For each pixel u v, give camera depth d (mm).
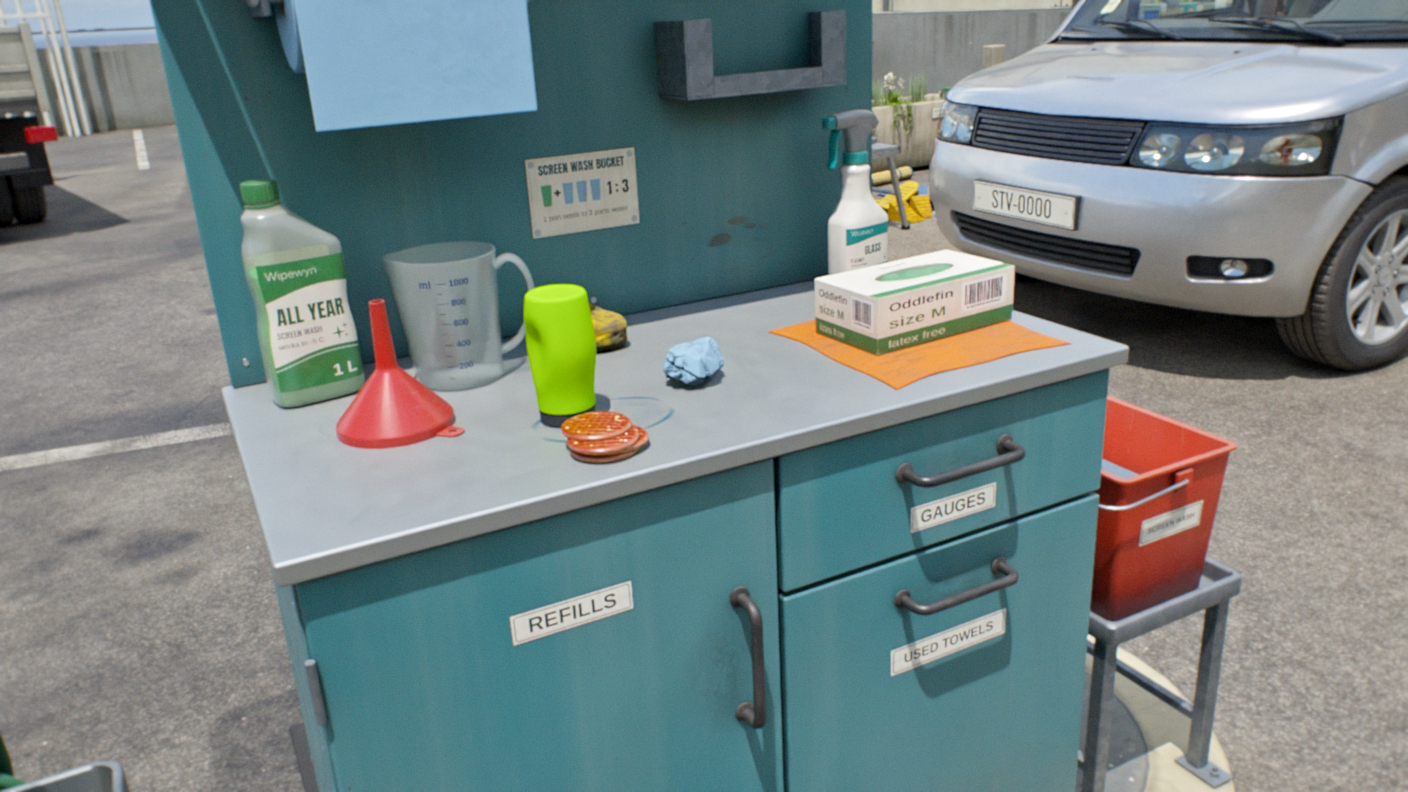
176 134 14404
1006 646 1305
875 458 1120
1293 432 3259
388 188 1275
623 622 1030
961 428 1166
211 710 2216
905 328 1258
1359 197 3366
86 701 2269
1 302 5745
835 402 1116
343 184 1250
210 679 2322
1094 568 1511
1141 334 4226
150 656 2419
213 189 1188
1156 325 4325
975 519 1216
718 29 1413
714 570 1063
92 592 2710
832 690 1187
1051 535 1285
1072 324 4396
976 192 4173
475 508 922
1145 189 3558
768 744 1165
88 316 5363
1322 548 2600
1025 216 3963
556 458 1015
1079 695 1401
